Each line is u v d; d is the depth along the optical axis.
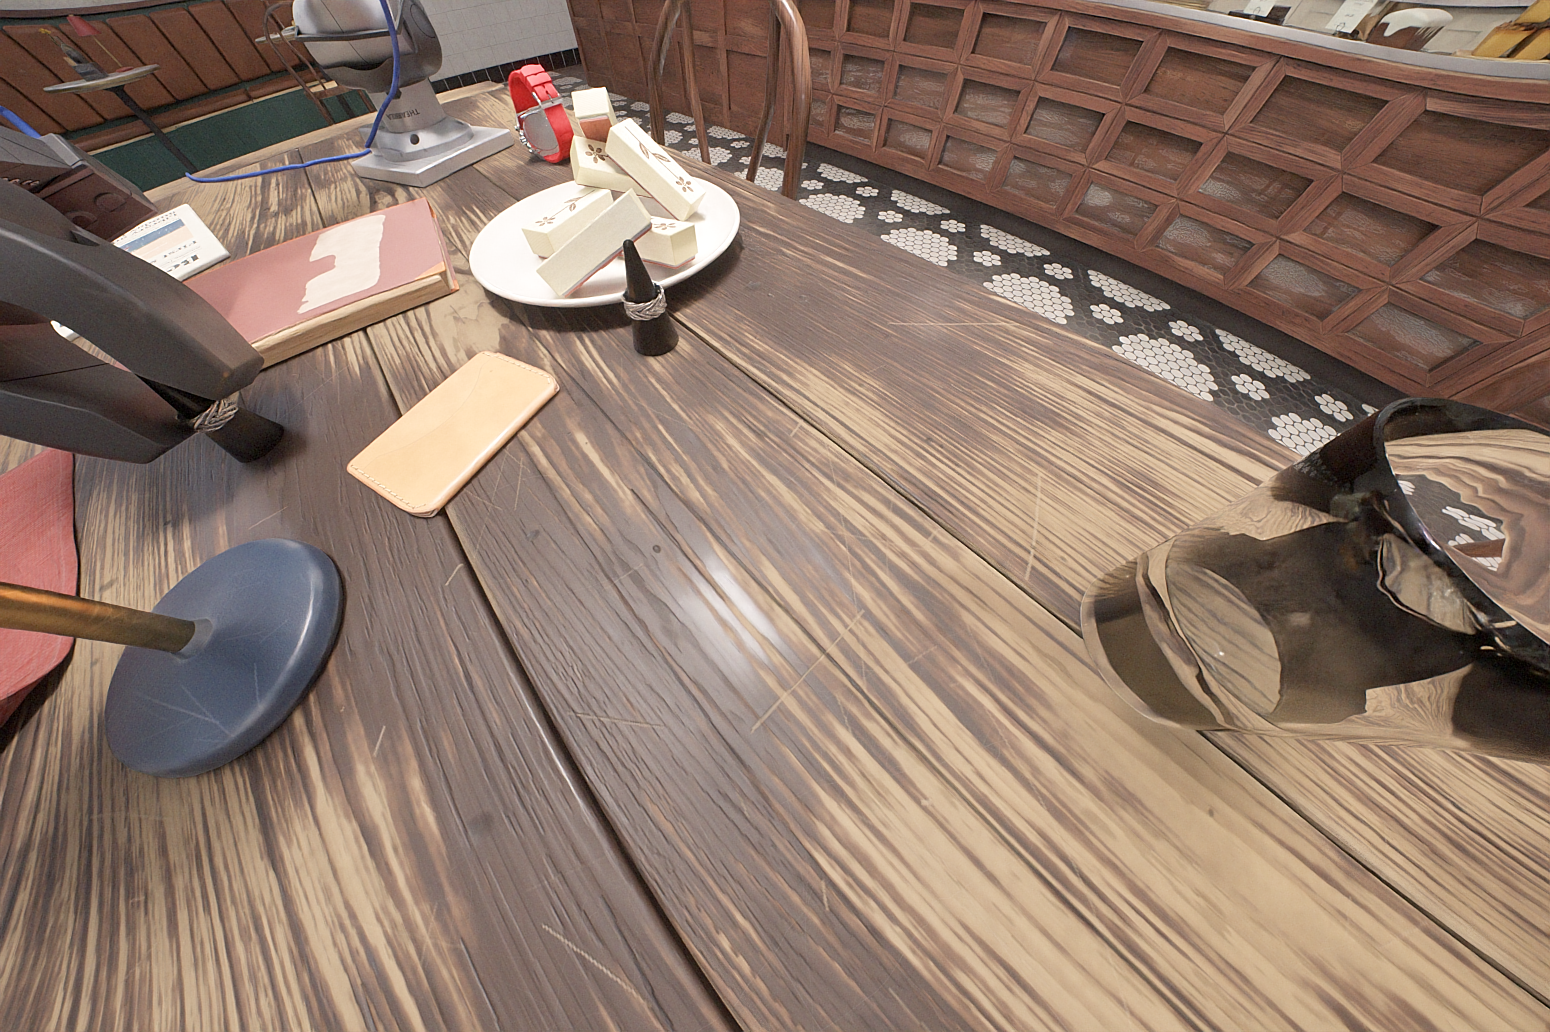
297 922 0.095
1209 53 1.023
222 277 0.267
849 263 0.279
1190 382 1.251
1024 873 0.103
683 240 0.241
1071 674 0.132
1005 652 0.137
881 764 0.120
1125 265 1.534
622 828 0.111
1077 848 0.105
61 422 0.122
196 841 0.103
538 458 0.187
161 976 0.086
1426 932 0.087
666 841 0.110
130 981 0.085
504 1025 0.086
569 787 0.117
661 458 0.186
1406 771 0.108
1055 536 0.161
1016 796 0.113
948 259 1.671
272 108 2.650
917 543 0.161
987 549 0.159
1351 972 0.084
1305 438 1.114
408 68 0.341
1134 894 0.098
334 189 0.401
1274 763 0.113
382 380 0.223
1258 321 1.313
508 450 0.190
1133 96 1.205
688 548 0.161
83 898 0.094
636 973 0.093
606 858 0.107
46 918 0.091
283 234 0.344
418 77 0.354
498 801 0.115
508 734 0.125
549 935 0.097
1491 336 0.897
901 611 0.146
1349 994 0.082
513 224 0.297
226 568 0.142
